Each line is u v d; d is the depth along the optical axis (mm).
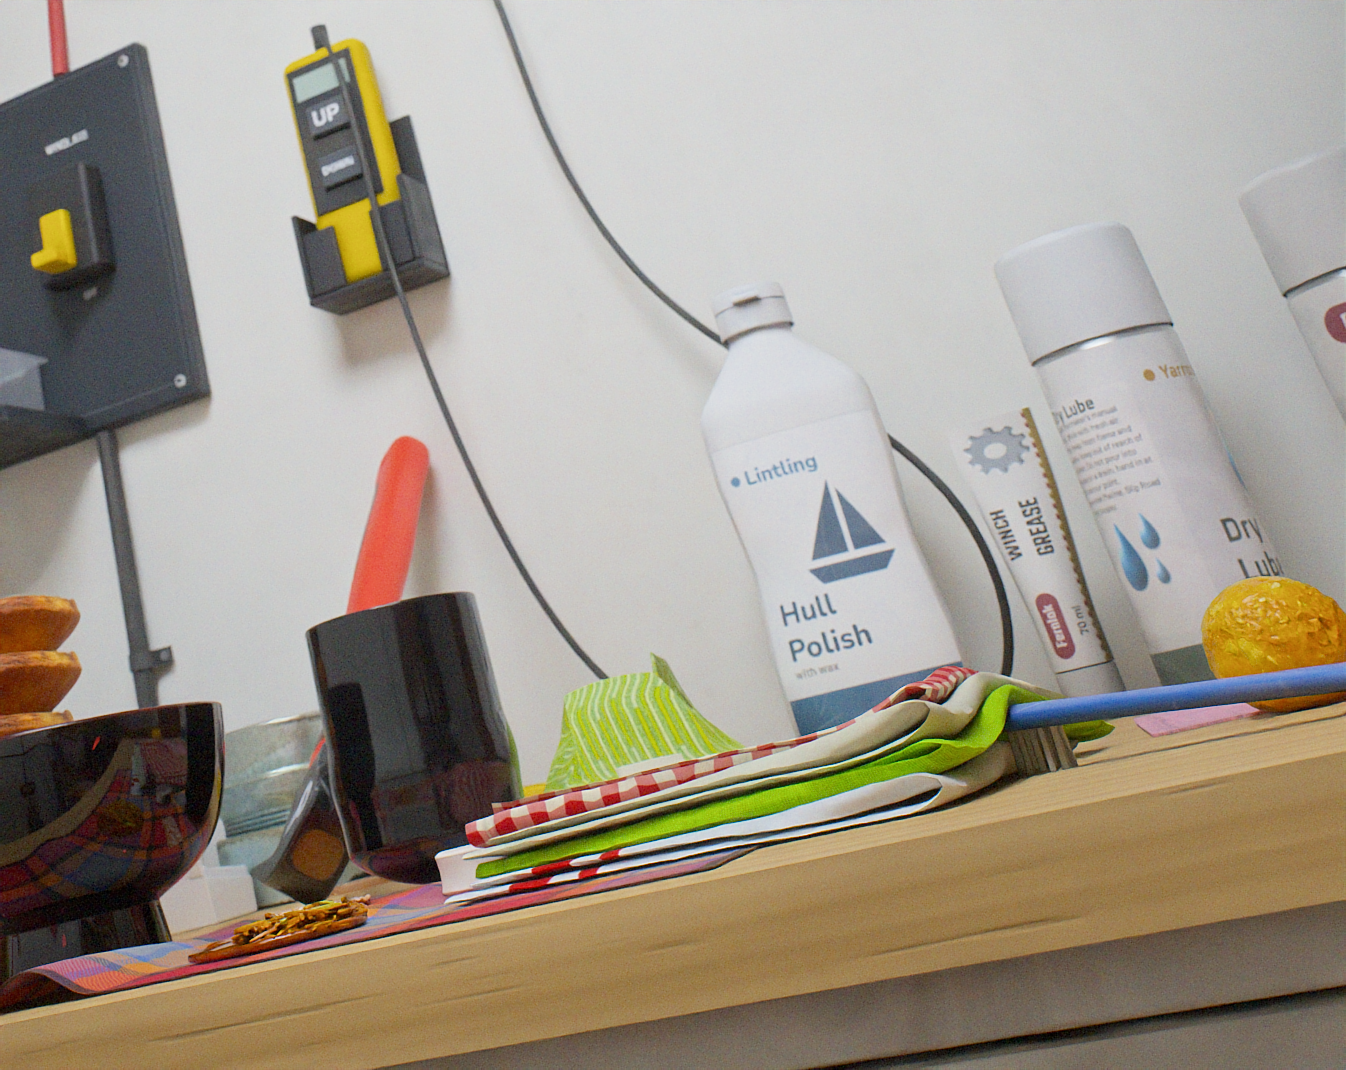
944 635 767
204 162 1141
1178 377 735
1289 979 328
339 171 1041
